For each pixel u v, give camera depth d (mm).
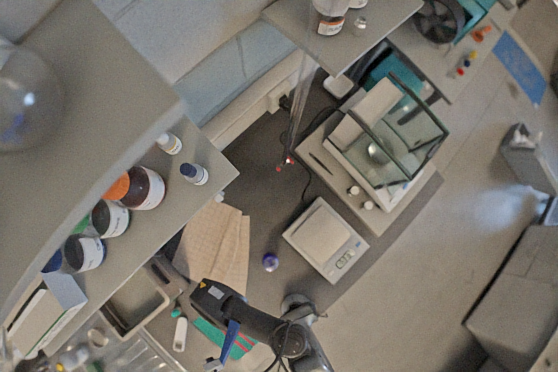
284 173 954
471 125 1885
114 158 150
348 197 899
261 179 953
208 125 687
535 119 1885
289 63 706
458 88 1010
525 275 1359
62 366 705
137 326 696
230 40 464
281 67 704
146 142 160
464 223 1783
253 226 933
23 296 354
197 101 564
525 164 1536
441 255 1758
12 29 157
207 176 441
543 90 1925
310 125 970
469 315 1668
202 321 888
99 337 881
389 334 1692
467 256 1748
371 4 428
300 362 458
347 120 684
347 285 898
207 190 449
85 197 148
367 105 626
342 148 832
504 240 1750
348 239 864
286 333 471
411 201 931
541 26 2056
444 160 1851
